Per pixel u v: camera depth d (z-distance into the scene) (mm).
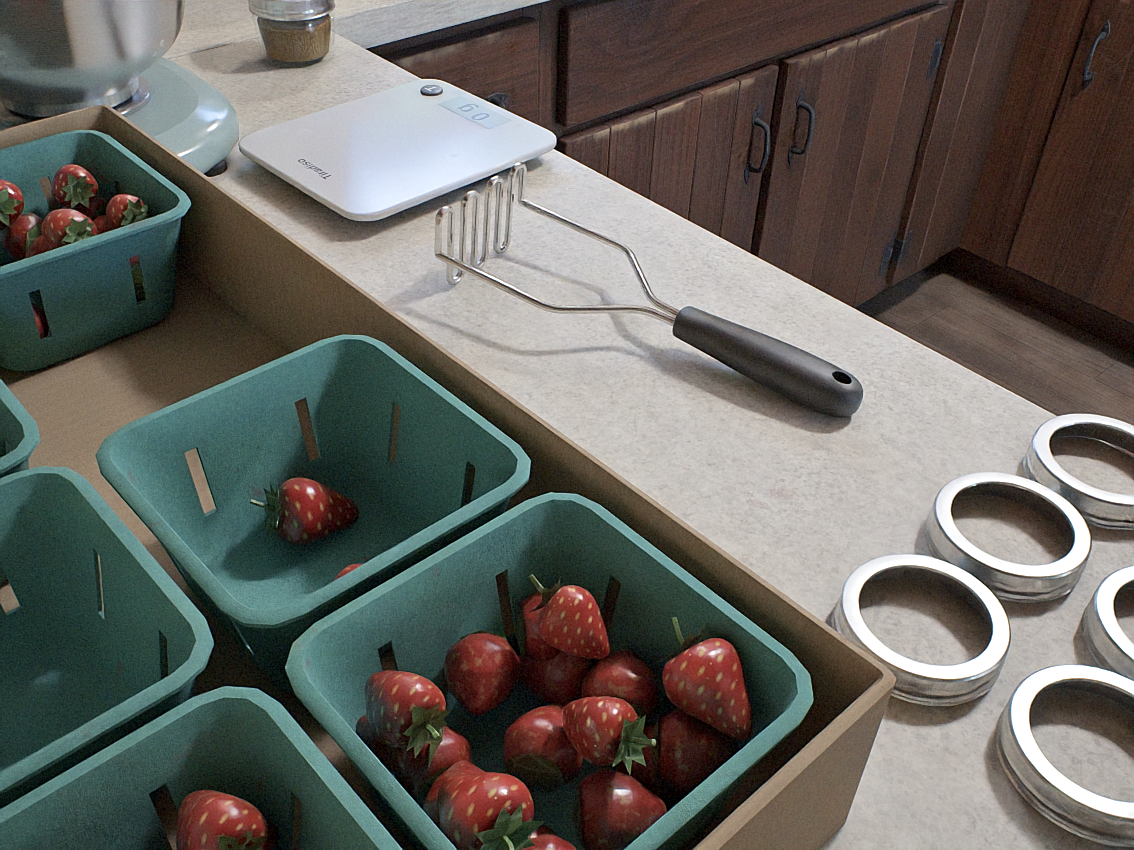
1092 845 407
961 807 417
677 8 1393
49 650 451
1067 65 2051
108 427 564
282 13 910
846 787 382
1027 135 2165
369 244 724
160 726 340
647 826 359
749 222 1750
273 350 621
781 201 1782
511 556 422
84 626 454
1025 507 548
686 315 622
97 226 631
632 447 573
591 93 1365
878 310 2365
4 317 559
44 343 586
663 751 377
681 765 373
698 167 1588
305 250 552
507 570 423
